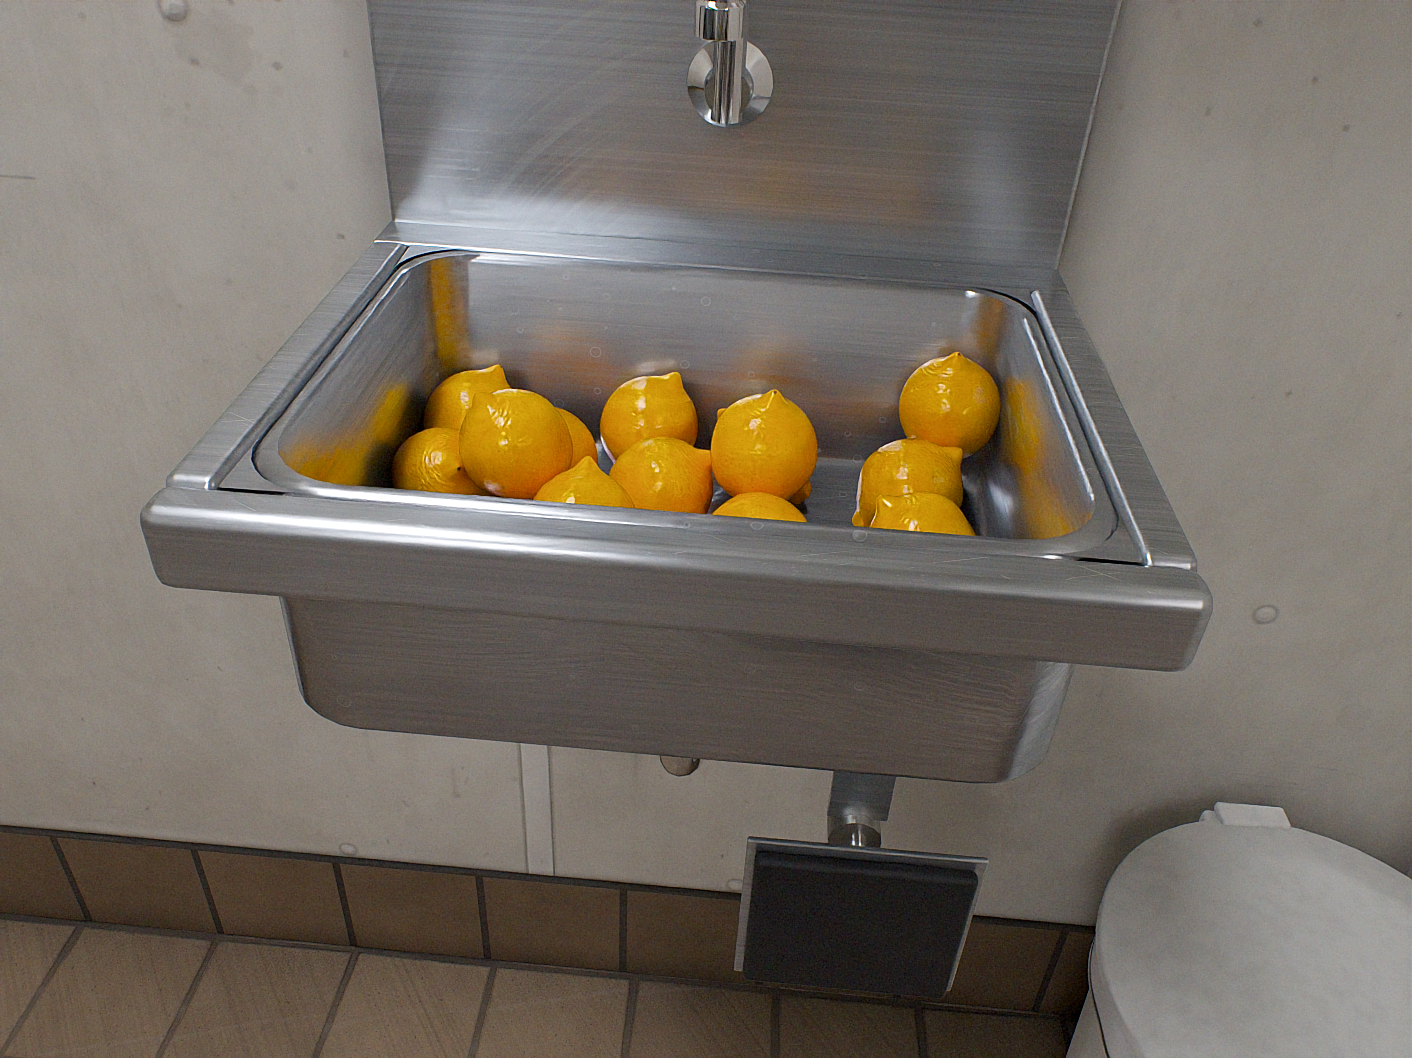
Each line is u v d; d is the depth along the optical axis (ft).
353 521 1.467
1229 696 3.153
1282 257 2.432
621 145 2.255
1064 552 1.502
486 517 1.486
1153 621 1.436
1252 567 2.899
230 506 1.479
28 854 3.949
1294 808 3.385
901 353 2.290
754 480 2.005
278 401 1.722
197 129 2.451
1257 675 3.102
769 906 2.025
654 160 2.267
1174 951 2.638
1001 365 2.219
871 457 2.164
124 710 3.527
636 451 2.084
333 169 2.479
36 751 3.671
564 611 1.501
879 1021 3.987
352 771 3.611
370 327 1.971
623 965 4.060
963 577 1.434
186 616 3.278
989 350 2.242
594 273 2.241
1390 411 2.620
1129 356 2.590
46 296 2.713
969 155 2.215
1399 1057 2.434
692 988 4.059
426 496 1.532
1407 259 2.414
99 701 3.513
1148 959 2.640
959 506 2.149
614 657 1.651
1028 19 2.067
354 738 3.522
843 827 2.152
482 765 3.548
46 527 3.126
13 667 3.455
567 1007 3.975
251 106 2.414
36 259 2.659
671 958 4.014
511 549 1.452
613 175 2.291
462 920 3.979
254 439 1.638
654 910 3.863
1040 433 1.891
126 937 4.121
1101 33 2.071
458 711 1.740
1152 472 1.665
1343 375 2.577
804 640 1.506
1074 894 3.688
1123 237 2.433
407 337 2.168
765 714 1.694
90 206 2.572
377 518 1.472
